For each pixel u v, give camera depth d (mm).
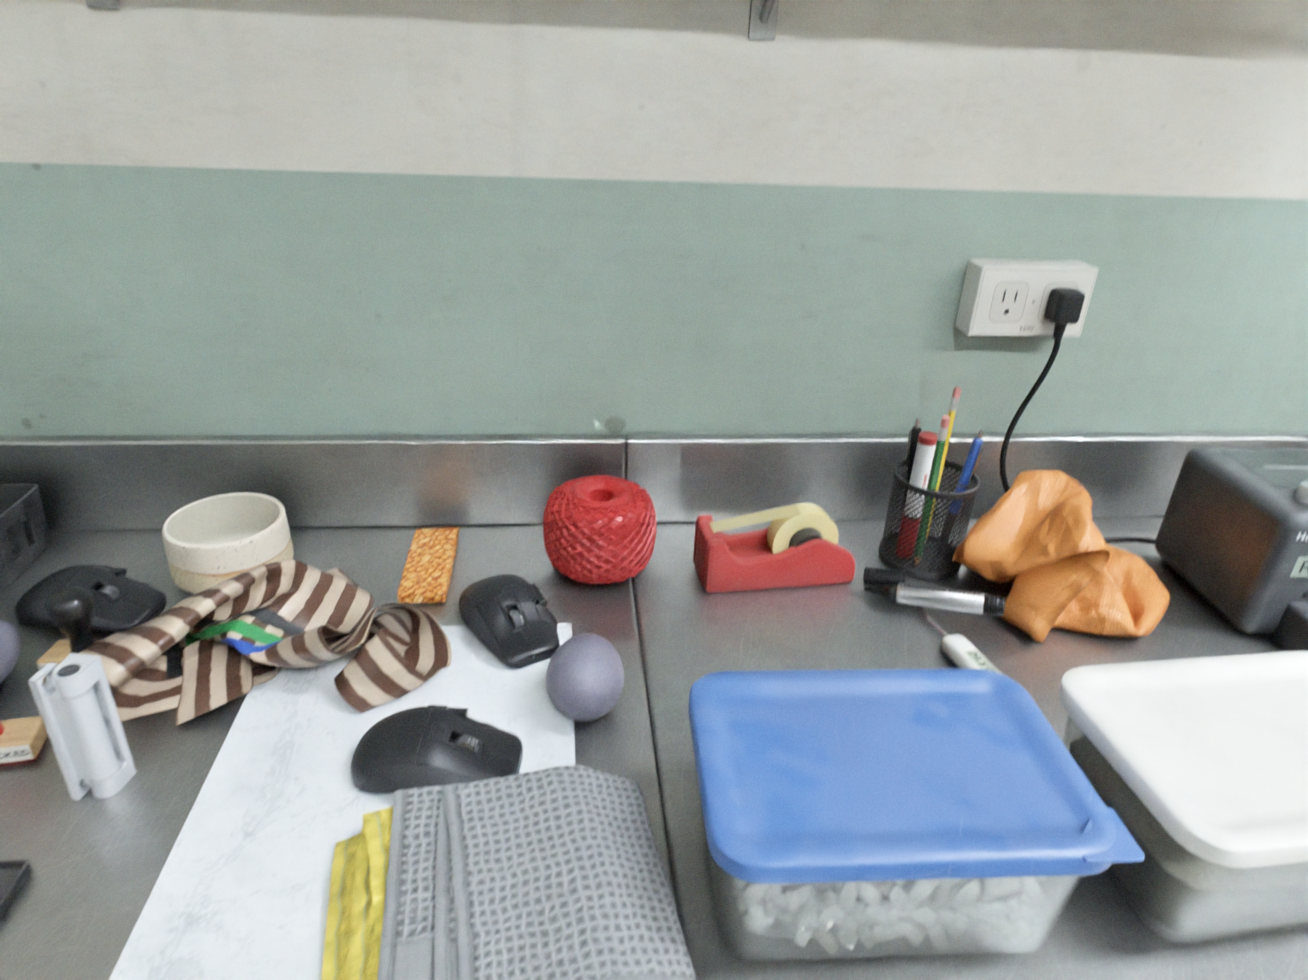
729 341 862
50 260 765
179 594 768
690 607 781
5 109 708
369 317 816
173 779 577
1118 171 822
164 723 623
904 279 850
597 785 532
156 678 659
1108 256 860
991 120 789
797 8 731
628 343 853
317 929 482
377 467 857
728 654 722
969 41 757
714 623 760
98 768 549
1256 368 935
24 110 710
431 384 852
